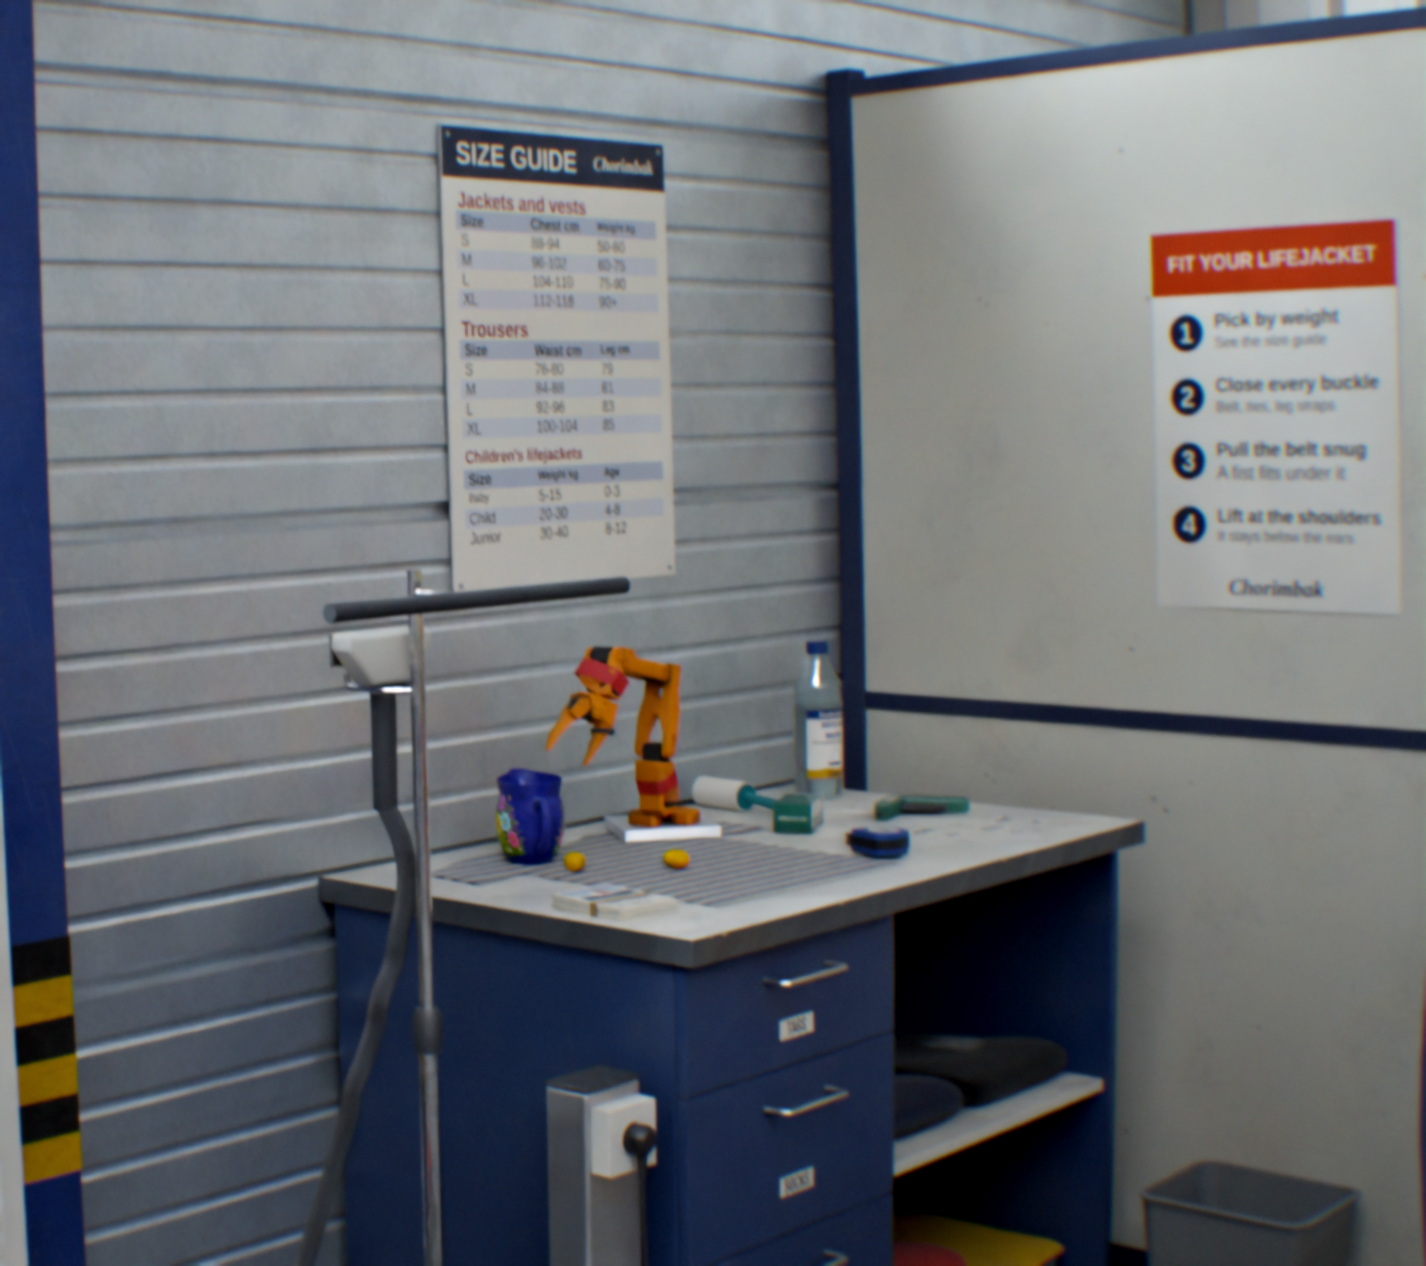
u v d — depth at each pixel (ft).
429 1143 9.700
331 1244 11.494
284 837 11.196
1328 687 11.696
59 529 10.326
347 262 11.311
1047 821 12.090
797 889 10.580
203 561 10.813
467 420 11.842
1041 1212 12.515
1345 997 11.734
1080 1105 12.294
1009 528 13.044
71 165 10.240
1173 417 12.226
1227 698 12.128
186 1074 10.862
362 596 11.459
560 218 12.228
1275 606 11.877
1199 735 12.266
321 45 11.147
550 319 12.206
